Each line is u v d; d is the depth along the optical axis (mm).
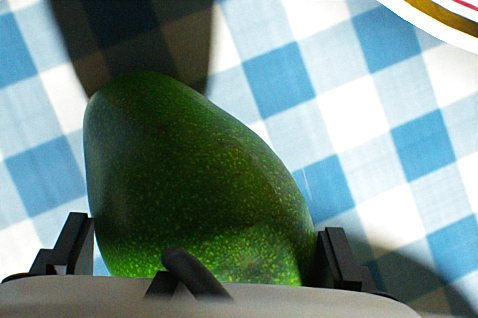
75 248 231
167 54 298
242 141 249
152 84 268
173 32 298
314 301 182
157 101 260
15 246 294
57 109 292
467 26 303
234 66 304
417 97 323
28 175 292
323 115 315
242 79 306
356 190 322
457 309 339
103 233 247
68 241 232
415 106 323
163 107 257
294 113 312
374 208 324
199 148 241
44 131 292
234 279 231
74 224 244
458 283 337
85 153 268
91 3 290
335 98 315
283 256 236
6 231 293
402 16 298
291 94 311
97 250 301
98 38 292
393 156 324
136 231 236
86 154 266
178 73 300
